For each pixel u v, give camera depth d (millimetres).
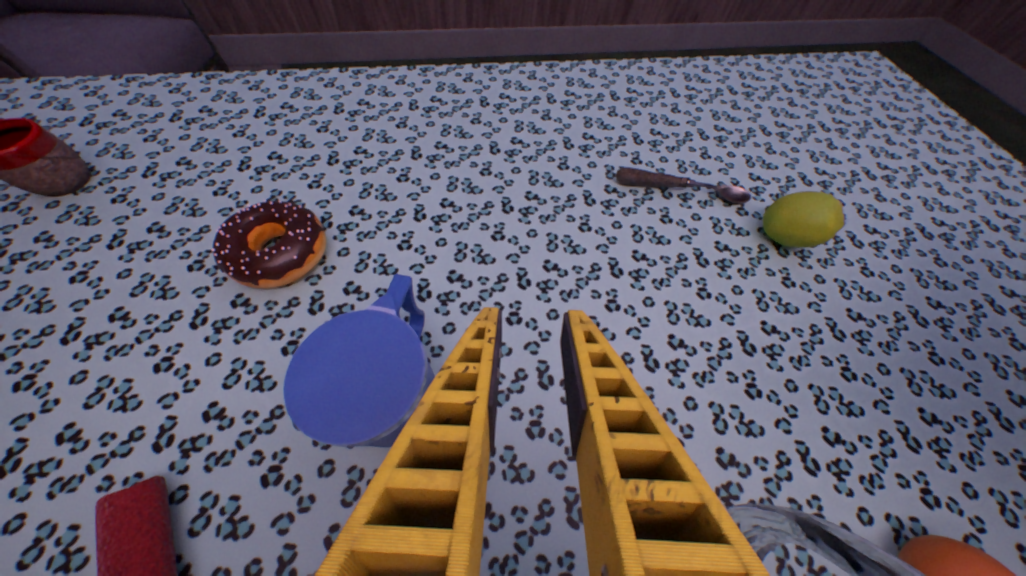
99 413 278
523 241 390
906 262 407
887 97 588
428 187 422
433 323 334
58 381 288
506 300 351
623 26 2028
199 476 261
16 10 1168
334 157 439
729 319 355
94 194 387
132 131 441
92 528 242
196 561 236
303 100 492
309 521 251
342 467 269
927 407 321
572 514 263
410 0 1745
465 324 335
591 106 526
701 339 342
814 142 513
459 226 395
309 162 432
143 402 284
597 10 1932
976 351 353
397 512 56
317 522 251
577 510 264
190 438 273
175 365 300
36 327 310
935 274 401
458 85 533
